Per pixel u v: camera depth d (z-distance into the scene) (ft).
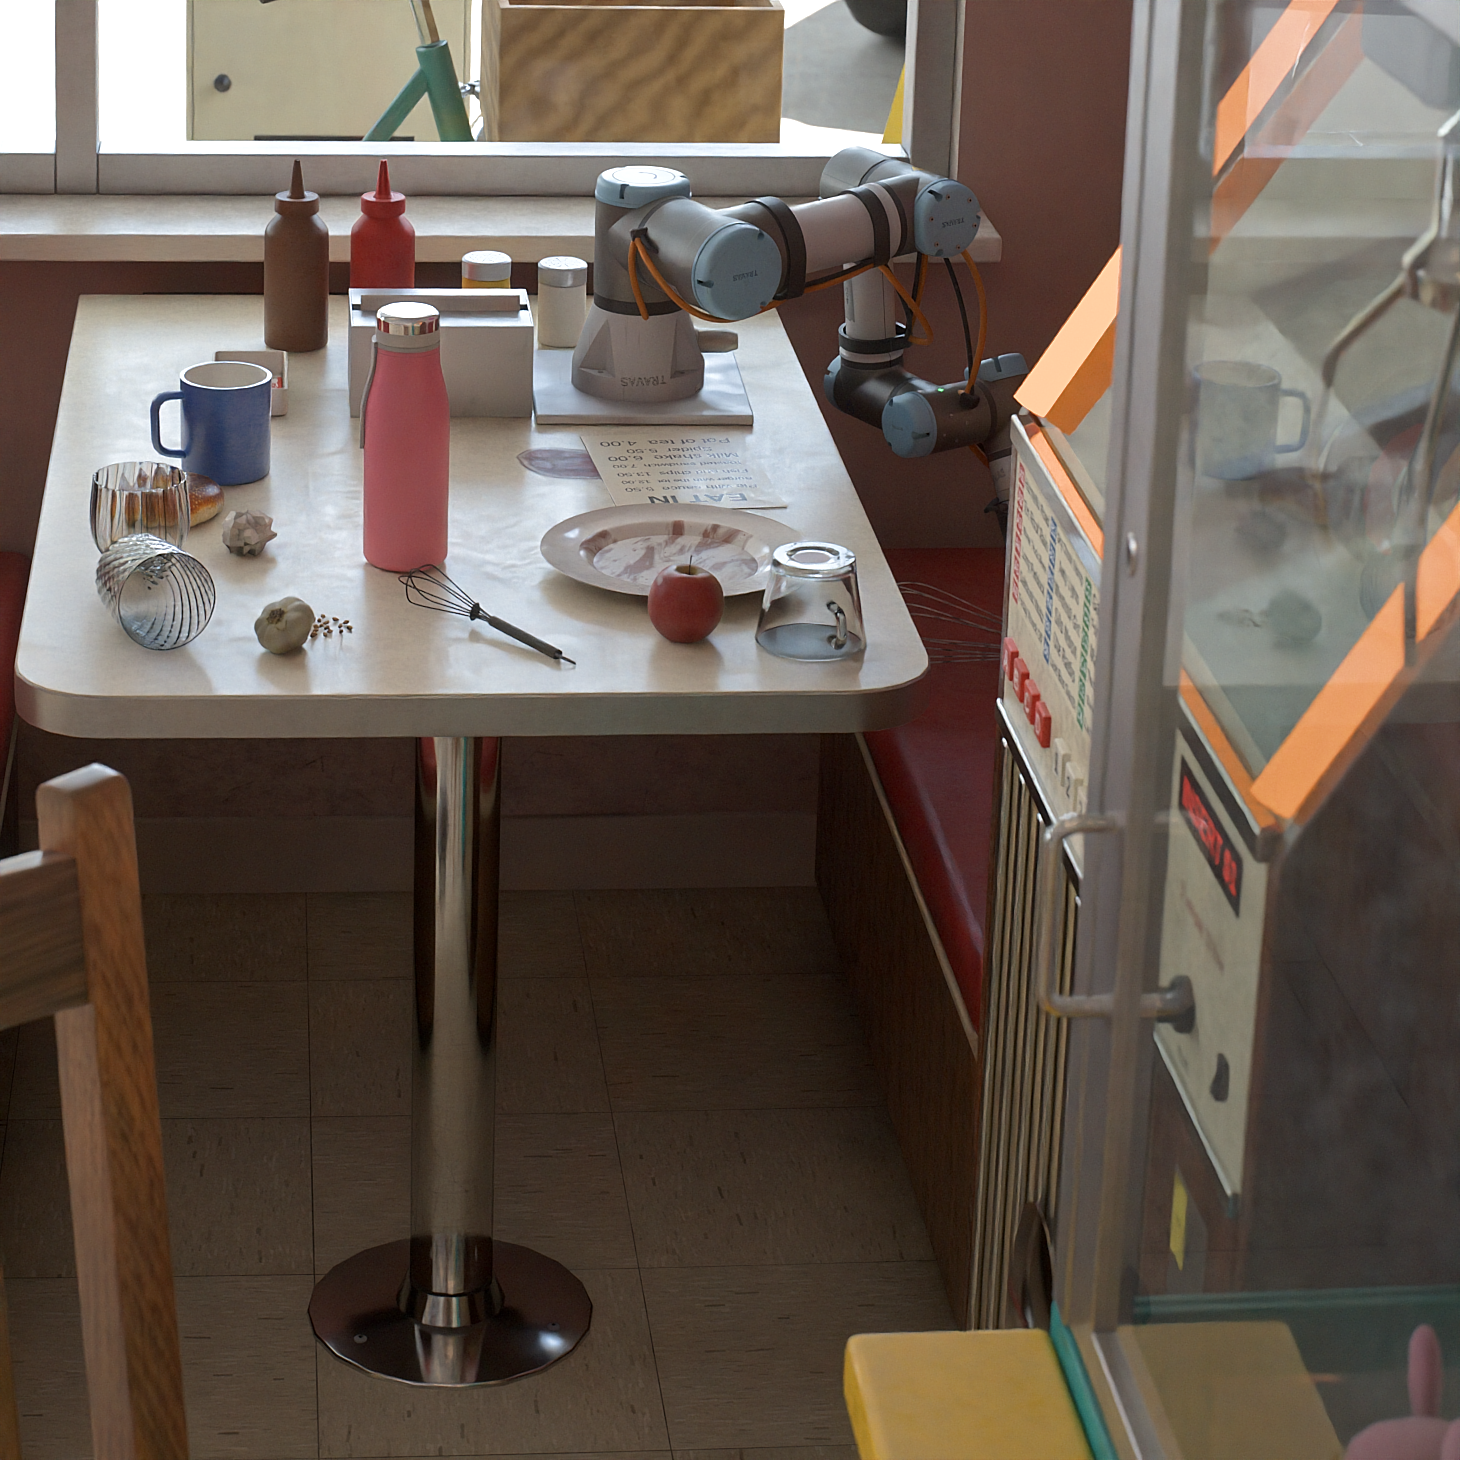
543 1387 10.819
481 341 11.736
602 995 13.251
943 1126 11.028
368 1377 10.841
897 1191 11.973
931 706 11.960
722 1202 11.879
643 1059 12.797
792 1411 10.732
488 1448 10.507
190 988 13.201
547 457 11.434
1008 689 9.014
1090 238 13.718
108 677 9.653
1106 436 8.951
